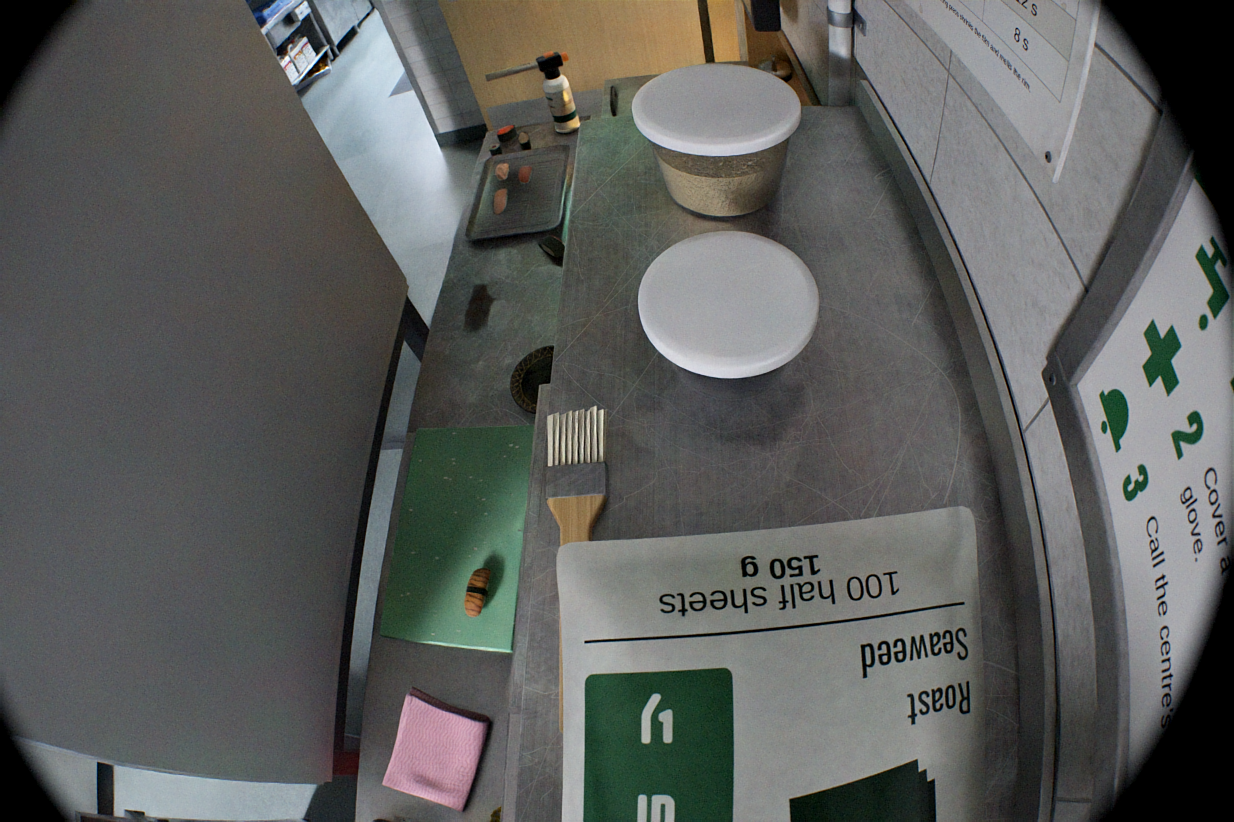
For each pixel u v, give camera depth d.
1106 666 0.146
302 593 0.863
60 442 0.443
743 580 0.264
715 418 0.341
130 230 0.547
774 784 0.202
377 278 1.198
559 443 0.347
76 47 0.381
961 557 0.246
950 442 0.300
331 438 1.003
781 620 0.244
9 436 0.370
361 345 1.126
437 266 2.639
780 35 0.779
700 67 0.397
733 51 2.399
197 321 0.682
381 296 1.213
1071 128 0.164
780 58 1.216
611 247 0.424
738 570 0.269
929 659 0.217
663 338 0.309
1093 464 0.179
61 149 0.408
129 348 0.557
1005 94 0.212
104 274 0.510
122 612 0.498
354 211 1.105
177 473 0.631
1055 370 0.208
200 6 0.584
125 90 0.489
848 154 0.432
